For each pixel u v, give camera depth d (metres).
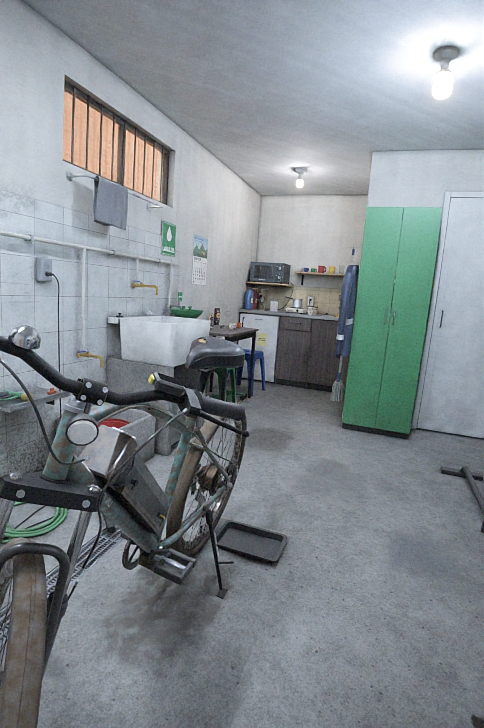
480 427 3.351
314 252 5.054
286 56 2.072
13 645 0.508
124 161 2.631
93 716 0.952
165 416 1.038
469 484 2.474
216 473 1.579
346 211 4.845
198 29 1.892
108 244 2.530
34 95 1.869
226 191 4.144
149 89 2.536
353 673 1.138
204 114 2.868
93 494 0.697
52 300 2.161
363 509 2.098
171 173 3.167
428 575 1.594
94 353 2.543
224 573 1.524
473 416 3.358
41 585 0.604
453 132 2.809
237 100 2.618
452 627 1.327
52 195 2.068
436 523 1.998
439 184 3.202
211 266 4.043
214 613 1.323
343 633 1.285
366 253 3.112
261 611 1.353
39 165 1.963
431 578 1.578
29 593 0.578
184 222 3.414
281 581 1.517
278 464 2.599
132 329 2.555
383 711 1.025
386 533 1.886
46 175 2.013
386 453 2.916
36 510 1.832
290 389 4.738
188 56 2.134
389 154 3.300
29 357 0.601
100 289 2.517
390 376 3.184
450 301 3.294
